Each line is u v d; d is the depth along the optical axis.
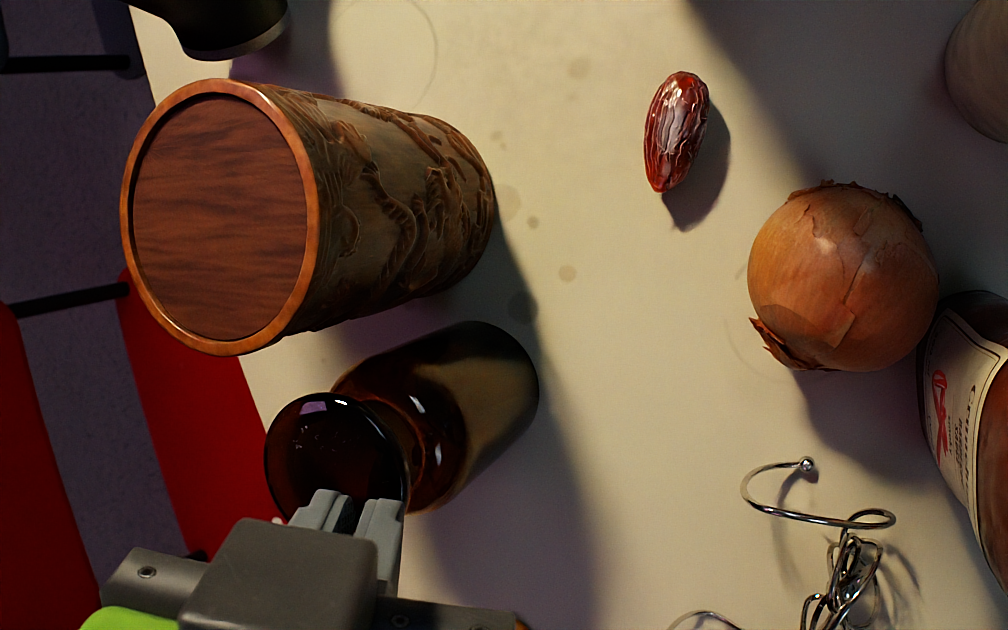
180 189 0.241
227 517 0.869
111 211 1.523
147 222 0.251
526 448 0.358
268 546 0.136
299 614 0.118
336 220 0.224
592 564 0.352
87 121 1.524
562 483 0.353
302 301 0.222
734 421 0.312
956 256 0.261
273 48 0.388
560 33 0.320
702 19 0.292
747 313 0.304
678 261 0.313
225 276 0.237
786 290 0.234
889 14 0.258
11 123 1.668
